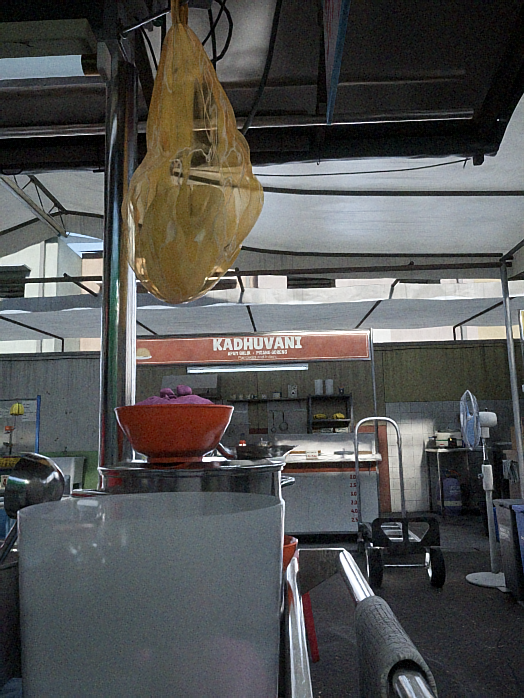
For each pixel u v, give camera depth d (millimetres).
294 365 5919
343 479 5715
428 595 3742
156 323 7418
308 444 6028
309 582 957
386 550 3928
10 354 8523
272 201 3787
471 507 7300
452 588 3900
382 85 1377
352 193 3559
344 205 3766
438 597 3690
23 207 4677
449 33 1252
